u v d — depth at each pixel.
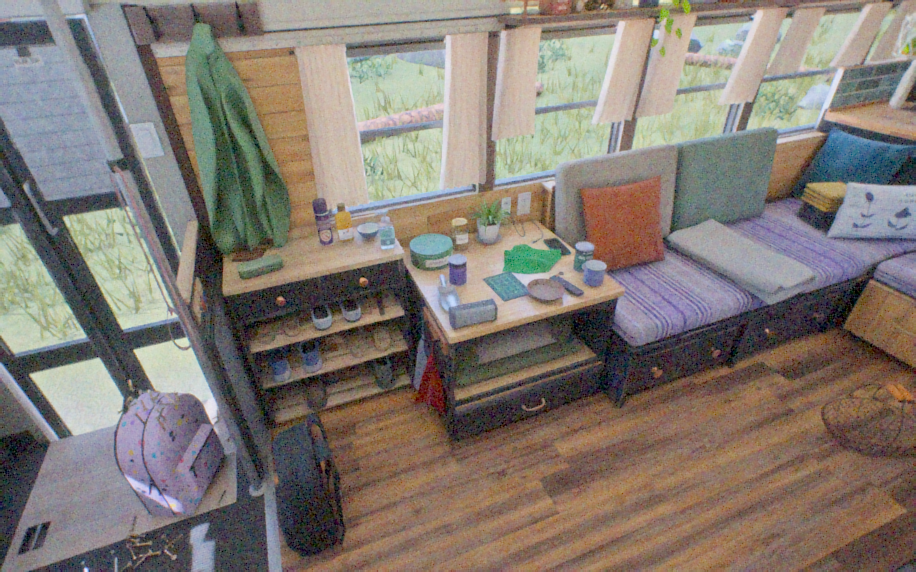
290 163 1.811
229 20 1.495
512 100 1.970
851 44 2.485
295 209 1.912
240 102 1.582
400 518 1.711
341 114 1.728
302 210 1.925
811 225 2.520
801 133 2.774
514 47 1.825
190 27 1.469
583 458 1.894
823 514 1.671
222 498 1.800
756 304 2.060
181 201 1.741
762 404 2.094
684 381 2.225
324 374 2.255
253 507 1.765
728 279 2.119
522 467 1.869
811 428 1.979
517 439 1.982
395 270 1.871
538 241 2.186
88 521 1.741
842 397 2.113
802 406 2.078
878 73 2.725
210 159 1.556
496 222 2.072
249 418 1.747
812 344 2.409
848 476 1.790
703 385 2.200
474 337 1.703
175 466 1.640
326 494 1.496
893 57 2.676
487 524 1.681
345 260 1.793
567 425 2.031
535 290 1.840
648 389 2.191
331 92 1.673
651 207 2.129
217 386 1.506
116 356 1.993
